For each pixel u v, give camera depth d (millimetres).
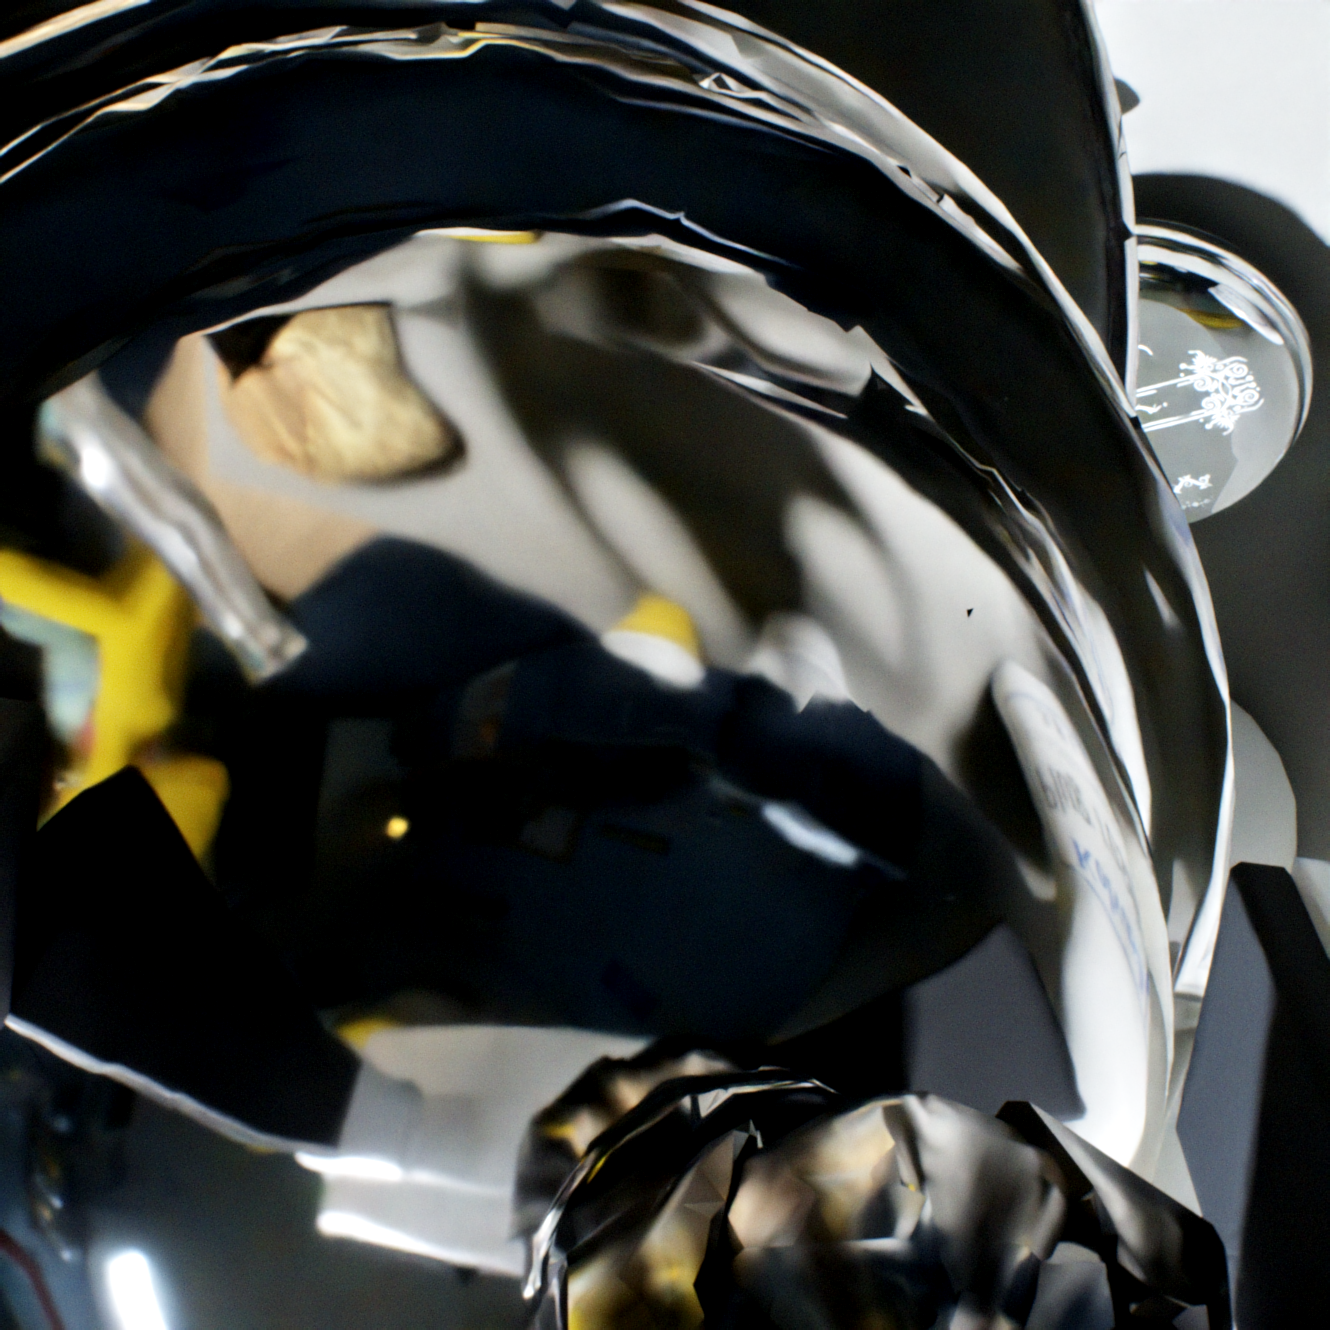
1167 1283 85
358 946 98
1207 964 143
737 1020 99
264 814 100
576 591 103
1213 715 139
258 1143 98
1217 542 440
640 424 111
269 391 113
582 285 120
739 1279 83
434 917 98
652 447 110
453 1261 98
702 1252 84
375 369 113
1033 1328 83
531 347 115
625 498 107
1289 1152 92
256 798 101
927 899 102
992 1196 85
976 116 239
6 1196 104
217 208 119
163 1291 101
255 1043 99
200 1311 100
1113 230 249
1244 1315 95
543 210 122
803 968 100
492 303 117
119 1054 101
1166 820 139
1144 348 402
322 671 103
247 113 119
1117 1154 109
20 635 110
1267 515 436
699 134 125
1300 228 403
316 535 106
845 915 100
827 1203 84
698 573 105
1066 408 133
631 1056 98
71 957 102
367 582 104
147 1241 101
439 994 98
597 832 99
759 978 99
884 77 235
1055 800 108
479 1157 98
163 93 119
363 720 101
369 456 109
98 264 118
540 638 102
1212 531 439
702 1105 97
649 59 126
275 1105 98
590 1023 98
